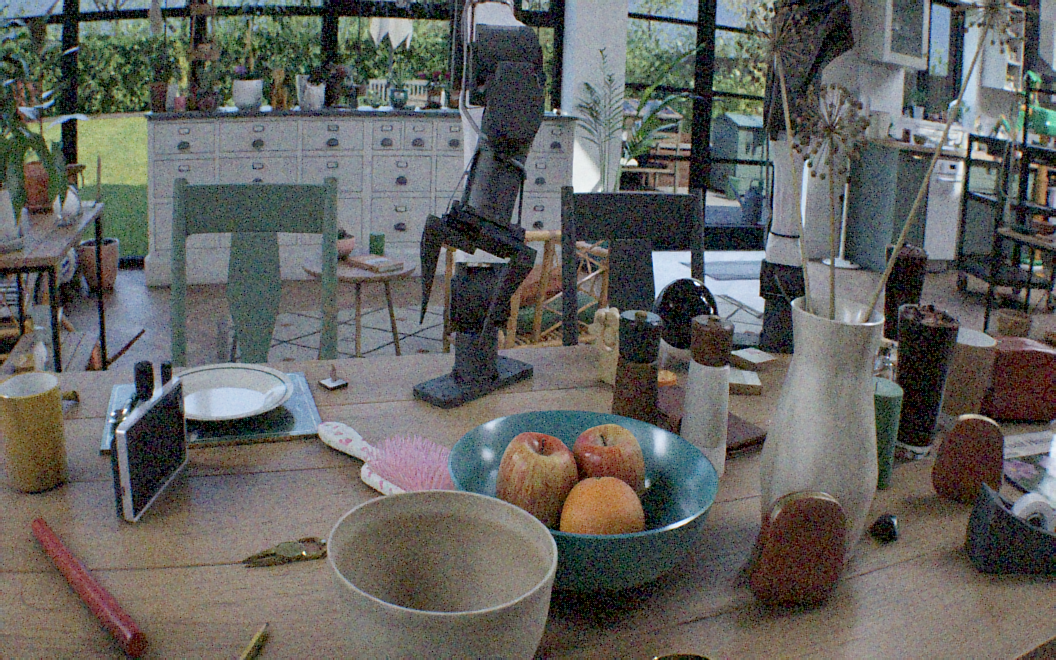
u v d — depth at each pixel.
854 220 6.976
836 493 0.758
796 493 0.717
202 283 4.989
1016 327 3.825
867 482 0.768
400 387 1.189
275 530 0.797
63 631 0.594
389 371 1.247
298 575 0.729
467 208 0.847
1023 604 0.712
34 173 2.839
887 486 0.966
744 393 1.248
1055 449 1.059
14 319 3.218
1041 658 0.655
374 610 0.502
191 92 4.985
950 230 6.796
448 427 1.071
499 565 0.641
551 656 0.654
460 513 0.648
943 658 0.644
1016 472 0.987
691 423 0.957
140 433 0.788
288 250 5.180
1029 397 1.168
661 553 0.672
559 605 0.722
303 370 1.223
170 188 4.828
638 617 0.710
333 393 1.148
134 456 0.774
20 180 2.162
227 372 1.123
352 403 1.121
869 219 6.789
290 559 0.746
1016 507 0.781
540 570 0.603
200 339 3.996
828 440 0.760
